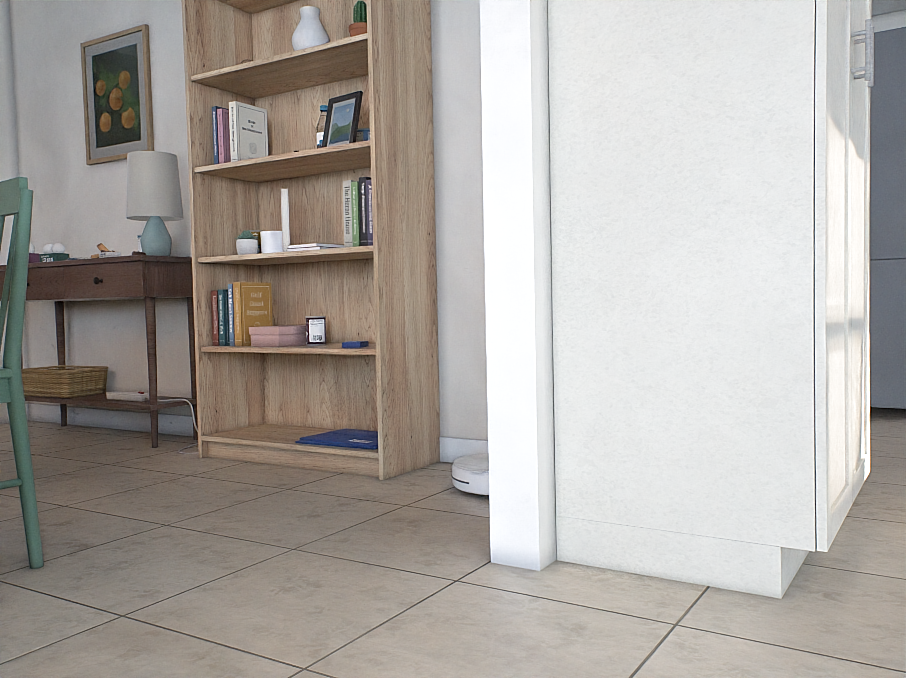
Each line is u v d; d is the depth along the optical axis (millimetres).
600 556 1735
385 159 2650
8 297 1834
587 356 1729
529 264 1702
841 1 1677
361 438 2860
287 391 3320
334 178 3135
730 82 1548
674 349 1628
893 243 3696
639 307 1663
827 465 1501
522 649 1339
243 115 3056
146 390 3818
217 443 3106
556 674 1248
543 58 1730
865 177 2089
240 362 3276
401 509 2263
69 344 4125
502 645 1356
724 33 1550
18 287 1789
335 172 3131
